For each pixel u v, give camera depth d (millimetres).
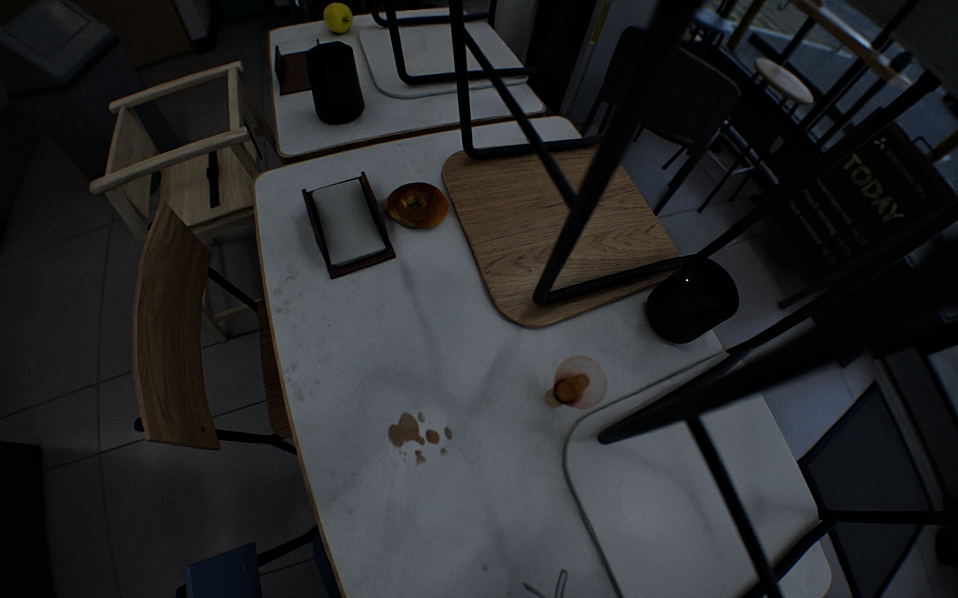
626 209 656
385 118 688
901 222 1084
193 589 295
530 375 504
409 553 387
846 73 1318
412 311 519
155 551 841
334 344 481
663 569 402
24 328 1015
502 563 396
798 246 1495
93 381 1007
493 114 739
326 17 763
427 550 392
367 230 548
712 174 1979
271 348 744
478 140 694
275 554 498
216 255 1294
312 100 689
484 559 396
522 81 801
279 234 541
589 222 626
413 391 471
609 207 651
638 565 402
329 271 519
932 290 71
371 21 869
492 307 540
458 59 461
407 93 716
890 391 1523
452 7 395
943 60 896
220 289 1238
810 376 1469
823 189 1344
